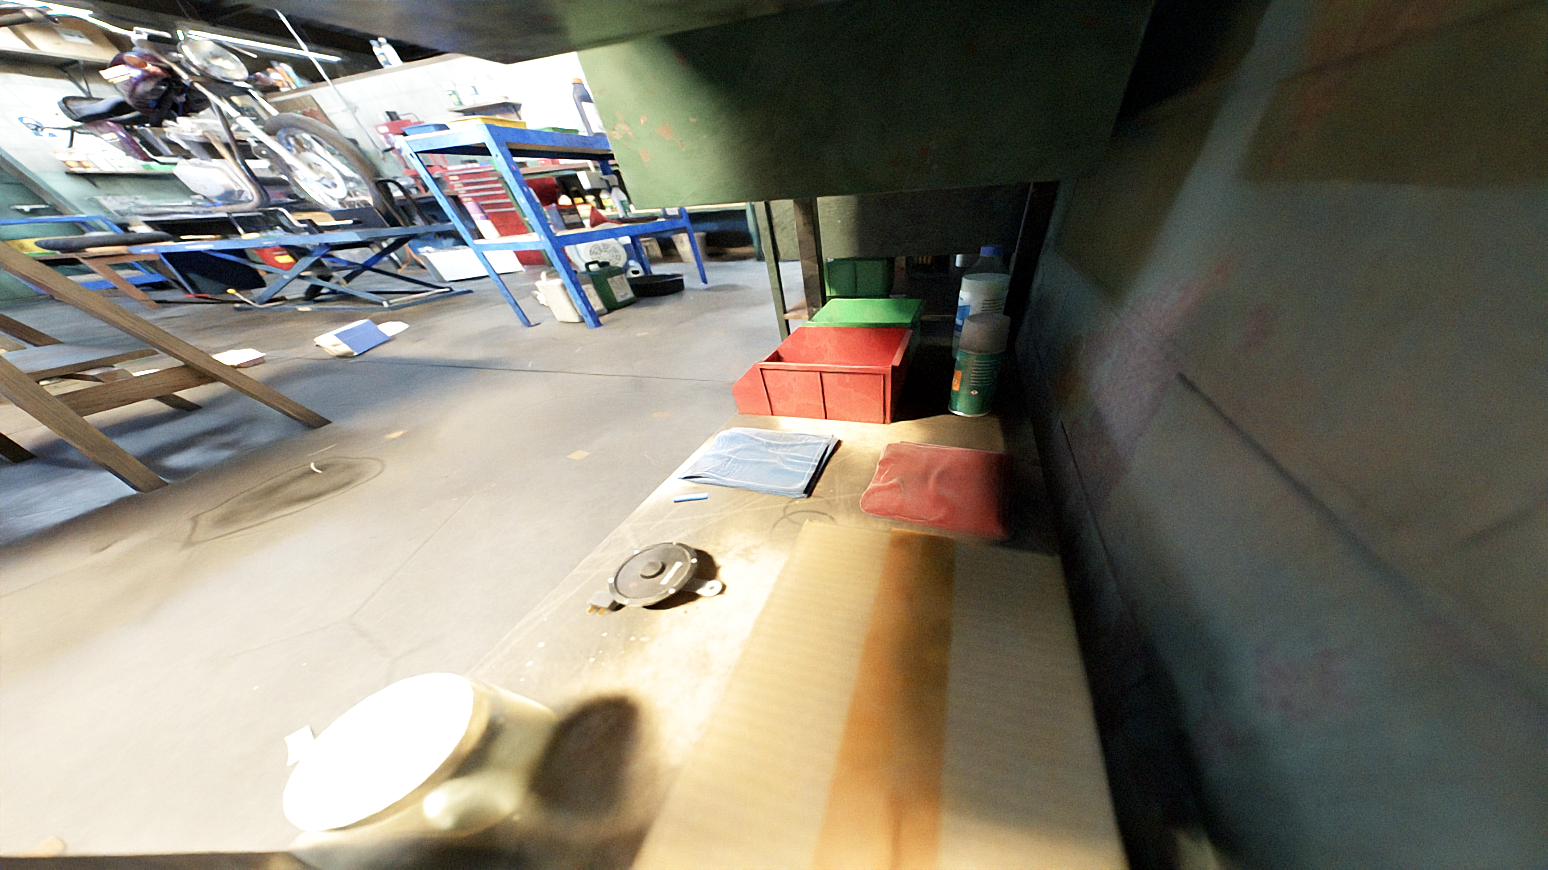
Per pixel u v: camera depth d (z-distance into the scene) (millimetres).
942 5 287
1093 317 498
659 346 1509
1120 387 391
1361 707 146
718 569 417
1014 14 282
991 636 248
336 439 1025
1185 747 231
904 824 178
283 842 357
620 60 355
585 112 1655
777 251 1030
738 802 188
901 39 304
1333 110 196
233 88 1975
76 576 661
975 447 576
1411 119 160
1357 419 164
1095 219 546
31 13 1666
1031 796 183
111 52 3844
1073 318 582
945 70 310
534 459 880
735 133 373
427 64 3336
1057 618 255
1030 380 813
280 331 2164
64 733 449
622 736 292
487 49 277
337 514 758
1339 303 179
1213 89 307
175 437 1098
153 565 672
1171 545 271
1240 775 192
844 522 464
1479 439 126
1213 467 242
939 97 322
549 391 1204
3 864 165
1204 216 291
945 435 608
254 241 2251
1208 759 213
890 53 311
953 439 597
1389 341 156
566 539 661
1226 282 257
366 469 890
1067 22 278
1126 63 285
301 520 749
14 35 3452
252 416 1188
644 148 401
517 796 266
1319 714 160
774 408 683
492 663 346
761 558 426
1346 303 176
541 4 222
